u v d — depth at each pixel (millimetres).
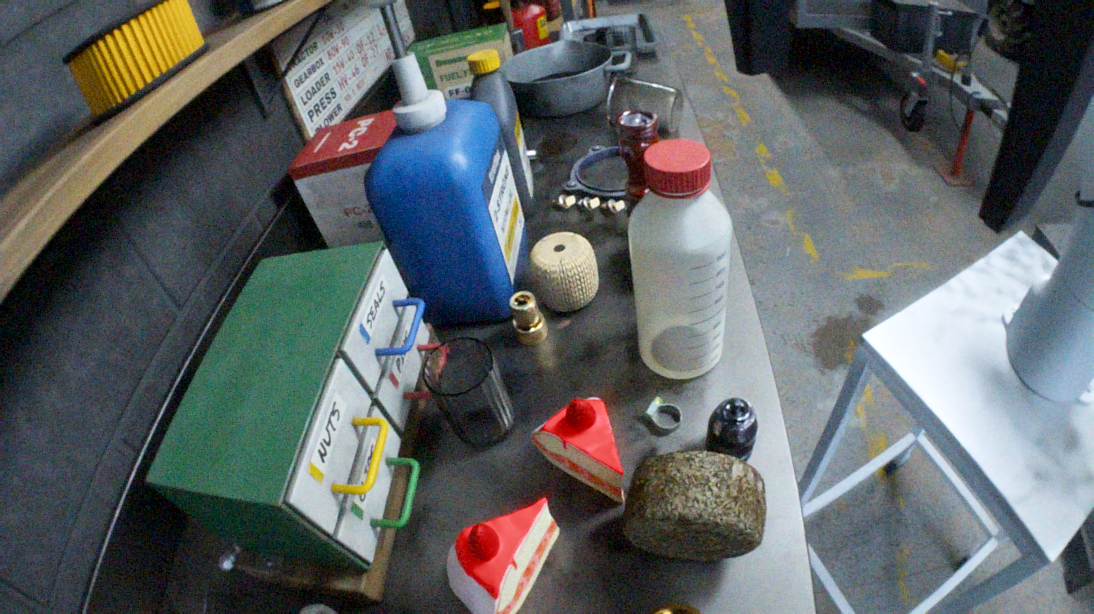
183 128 549
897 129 2390
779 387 1483
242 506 311
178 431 354
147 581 403
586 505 449
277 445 331
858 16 2261
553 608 387
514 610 384
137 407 466
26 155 316
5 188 294
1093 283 357
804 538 386
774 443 455
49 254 356
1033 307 470
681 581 385
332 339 397
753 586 368
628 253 676
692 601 371
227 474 318
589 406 416
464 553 372
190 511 353
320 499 337
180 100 292
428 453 515
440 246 543
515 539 372
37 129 326
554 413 525
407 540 449
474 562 365
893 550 1063
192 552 457
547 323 614
